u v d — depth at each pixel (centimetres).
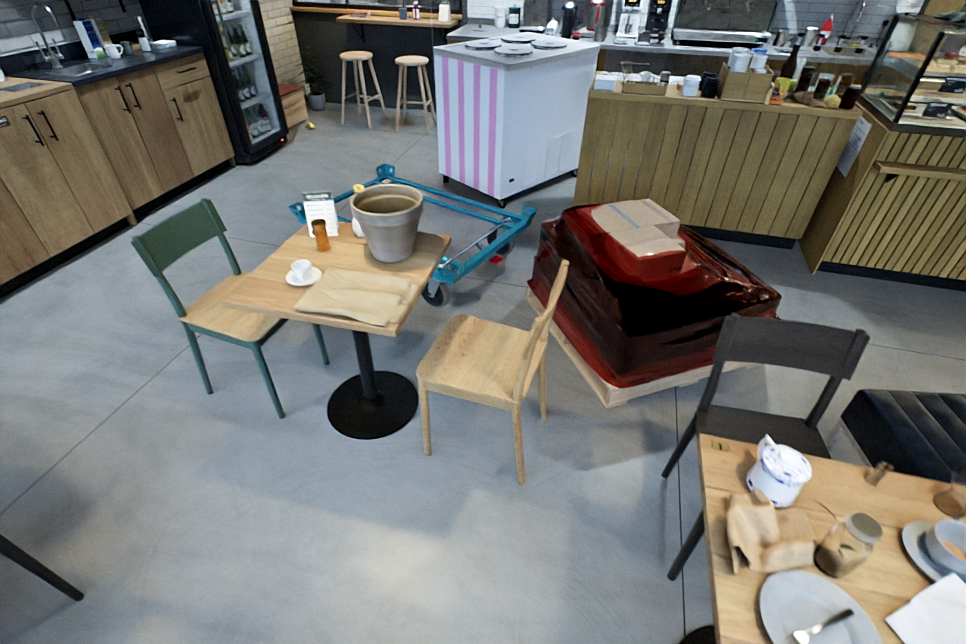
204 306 201.1
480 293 288.7
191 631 150.0
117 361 241.9
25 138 273.0
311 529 175.5
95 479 190.6
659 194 328.6
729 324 143.2
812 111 275.8
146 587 159.8
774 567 91.5
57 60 318.8
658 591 160.0
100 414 215.8
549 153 383.0
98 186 316.8
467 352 180.7
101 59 340.7
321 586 160.5
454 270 256.0
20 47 308.8
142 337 256.0
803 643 82.3
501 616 153.9
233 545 170.8
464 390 166.9
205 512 180.3
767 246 333.6
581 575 163.8
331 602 156.7
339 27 537.9
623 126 309.0
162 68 348.4
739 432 152.9
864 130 274.6
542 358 191.4
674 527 177.1
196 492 186.6
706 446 114.8
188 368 238.4
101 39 344.4
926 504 103.7
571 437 207.9
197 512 180.3
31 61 315.0
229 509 181.3
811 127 281.5
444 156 394.9
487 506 183.0
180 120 370.3
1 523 176.5
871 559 94.6
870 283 299.7
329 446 203.5
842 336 139.0
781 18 429.5
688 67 415.5
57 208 295.5
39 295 284.0
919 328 266.3
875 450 160.4
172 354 246.1
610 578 163.1
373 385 210.9
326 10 528.0
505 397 163.5
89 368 237.9
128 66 324.8
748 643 83.5
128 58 343.8
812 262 309.5
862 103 285.7
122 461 197.1
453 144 380.4
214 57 381.6
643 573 164.4
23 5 306.7
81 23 330.4
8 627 150.5
